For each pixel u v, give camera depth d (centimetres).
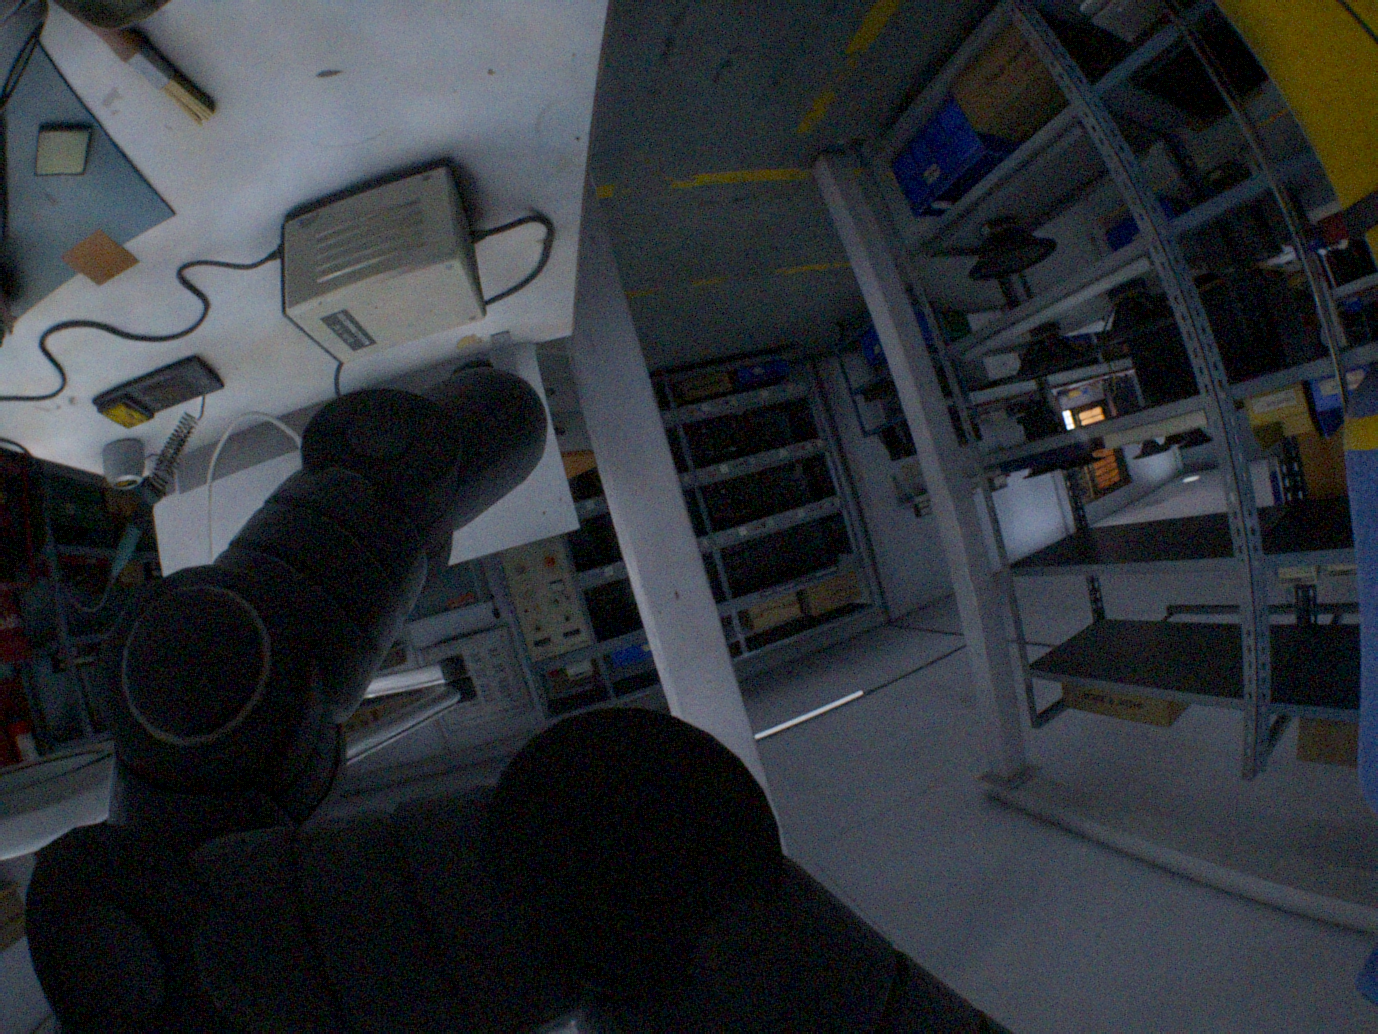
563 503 71.8
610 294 83.3
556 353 178.2
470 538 68.6
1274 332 101.2
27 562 111.7
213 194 24.7
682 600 81.4
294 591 5.2
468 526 68.6
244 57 16.6
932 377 167.1
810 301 324.7
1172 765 133.2
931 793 188.6
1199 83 67.4
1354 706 54.8
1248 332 95.5
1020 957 93.9
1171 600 258.6
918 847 158.3
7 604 96.7
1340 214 66.4
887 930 124.1
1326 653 75.3
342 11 17.5
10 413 26.1
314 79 21.0
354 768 351.4
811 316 354.4
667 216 189.8
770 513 438.8
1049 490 524.8
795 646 440.4
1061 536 523.7
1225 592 228.7
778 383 434.6
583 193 44.1
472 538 68.6
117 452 44.7
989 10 100.5
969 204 131.6
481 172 36.7
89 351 29.1
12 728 87.8
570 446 173.3
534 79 29.0
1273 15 20.8
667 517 82.1
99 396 35.2
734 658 370.7
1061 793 143.0
